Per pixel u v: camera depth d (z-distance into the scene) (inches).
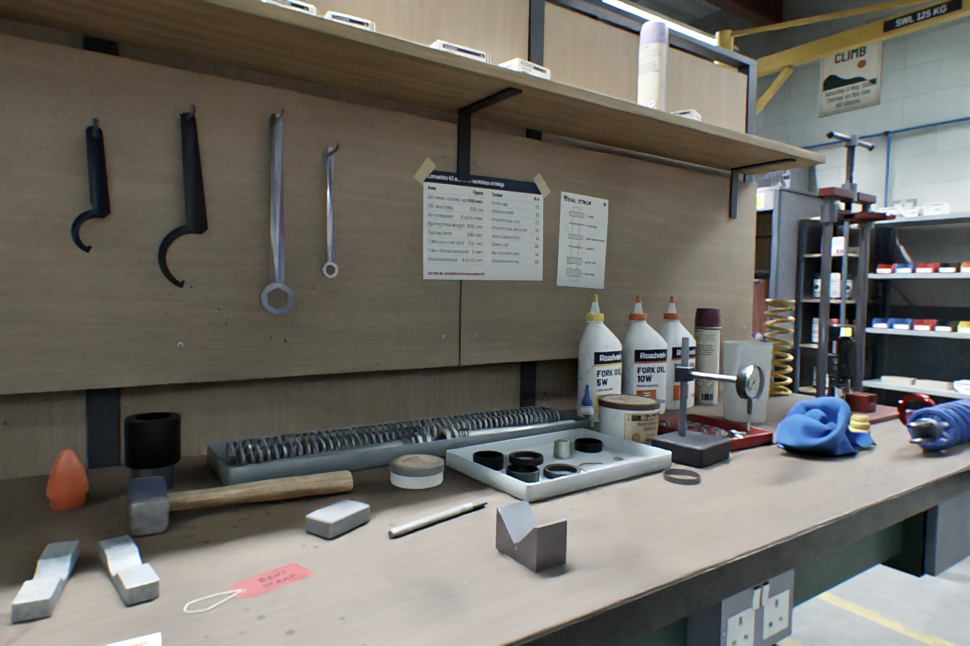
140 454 31.00
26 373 32.93
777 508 31.01
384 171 44.09
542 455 38.02
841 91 197.81
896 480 36.18
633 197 58.78
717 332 59.38
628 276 58.91
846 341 135.50
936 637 83.43
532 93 43.11
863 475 37.07
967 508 41.51
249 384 40.99
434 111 47.89
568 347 54.98
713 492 33.32
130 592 20.42
